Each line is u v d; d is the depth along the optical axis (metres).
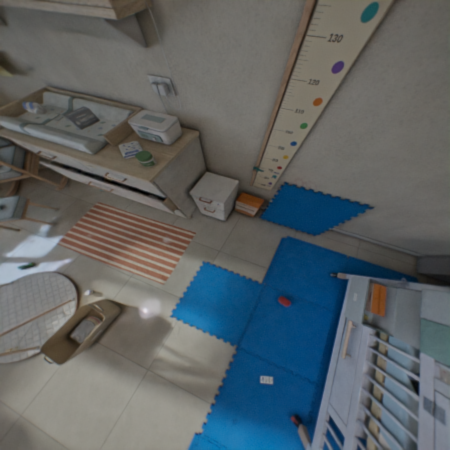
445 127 0.476
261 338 1.116
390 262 1.348
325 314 1.176
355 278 0.887
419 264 1.321
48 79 0.901
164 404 0.981
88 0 0.384
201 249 1.416
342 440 0.902
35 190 1.728
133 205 1.629
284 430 0.922
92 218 1.563
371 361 0.774
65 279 1.295
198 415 0.959
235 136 0.809
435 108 0.444
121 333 1.146
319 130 0.623
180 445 0.907
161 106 0.794
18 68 0.902
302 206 1.166
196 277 1.302
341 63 0.417
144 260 1.374
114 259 1.380
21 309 1.202
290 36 0.412
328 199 1.017
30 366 1.069
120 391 1.010
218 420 0.942
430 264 1.251
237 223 1.526
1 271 1.349
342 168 0.760
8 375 1.050
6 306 1.212
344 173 0.785
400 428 0.570
